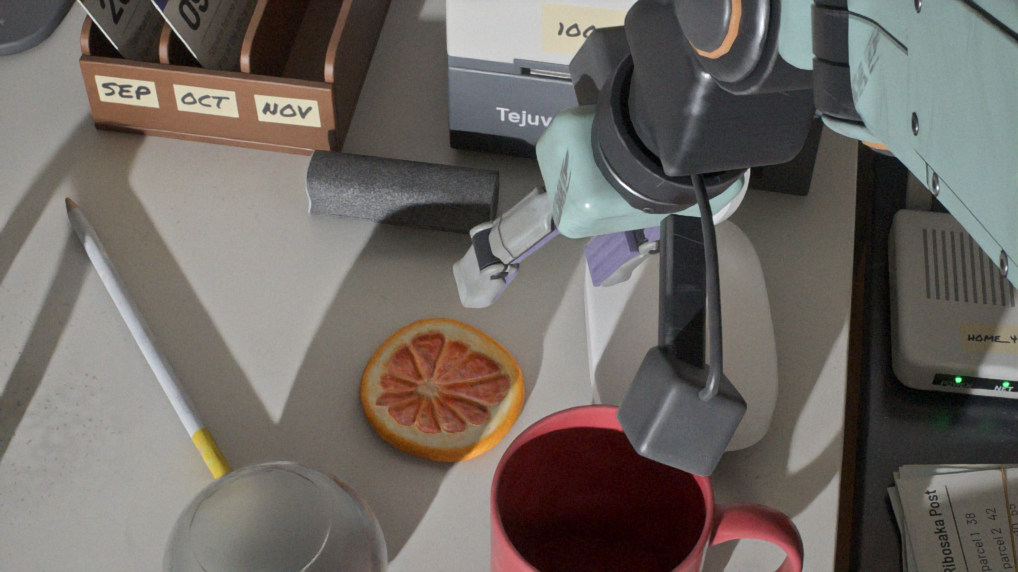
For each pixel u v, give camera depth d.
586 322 0.727
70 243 0.771
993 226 0.235
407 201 0.759
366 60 0.838
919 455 0.937
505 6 0.724
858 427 0.971
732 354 0.695
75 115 0.825
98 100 0.800
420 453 0.695
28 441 0.699
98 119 0.812
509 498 0.610
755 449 0.703
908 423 0.951
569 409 0.598
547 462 0.618
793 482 0.692
